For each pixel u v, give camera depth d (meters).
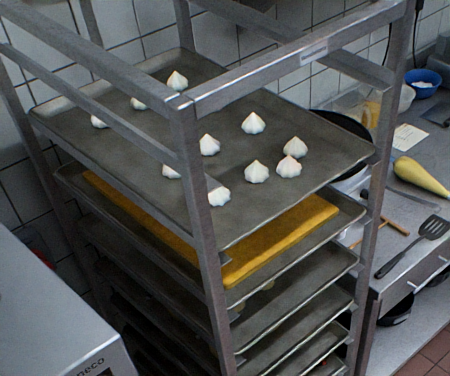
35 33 0.751
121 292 1.363
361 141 0.998
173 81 1.129
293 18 1.542
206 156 1.007
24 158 1.226
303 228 1.075
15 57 0.923
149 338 1.444
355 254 1.225
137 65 1.174
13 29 1.057
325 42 0.709
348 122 1.616
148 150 0.774
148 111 1.099
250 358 1.254
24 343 0.739
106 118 0.810
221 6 1.060
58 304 0.781
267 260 1.033
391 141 0.981
